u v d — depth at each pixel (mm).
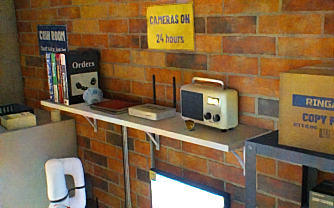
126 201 2403
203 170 1929
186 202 1916
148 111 1850
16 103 2829
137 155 2260
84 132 2601
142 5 2037
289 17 1501
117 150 2384
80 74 2244
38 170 2515
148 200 2257
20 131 2409
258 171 1709
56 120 2572
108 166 2475
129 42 2152
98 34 2330
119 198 2448
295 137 1176
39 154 2507
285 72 1174
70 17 2501
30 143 2459
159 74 2032
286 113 1182
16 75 3056
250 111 1689
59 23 2598
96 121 2486
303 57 1488
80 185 2140
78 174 2134
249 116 1696
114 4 2188
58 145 2585
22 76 3078
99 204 2615
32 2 2794
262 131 1612
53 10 2623
